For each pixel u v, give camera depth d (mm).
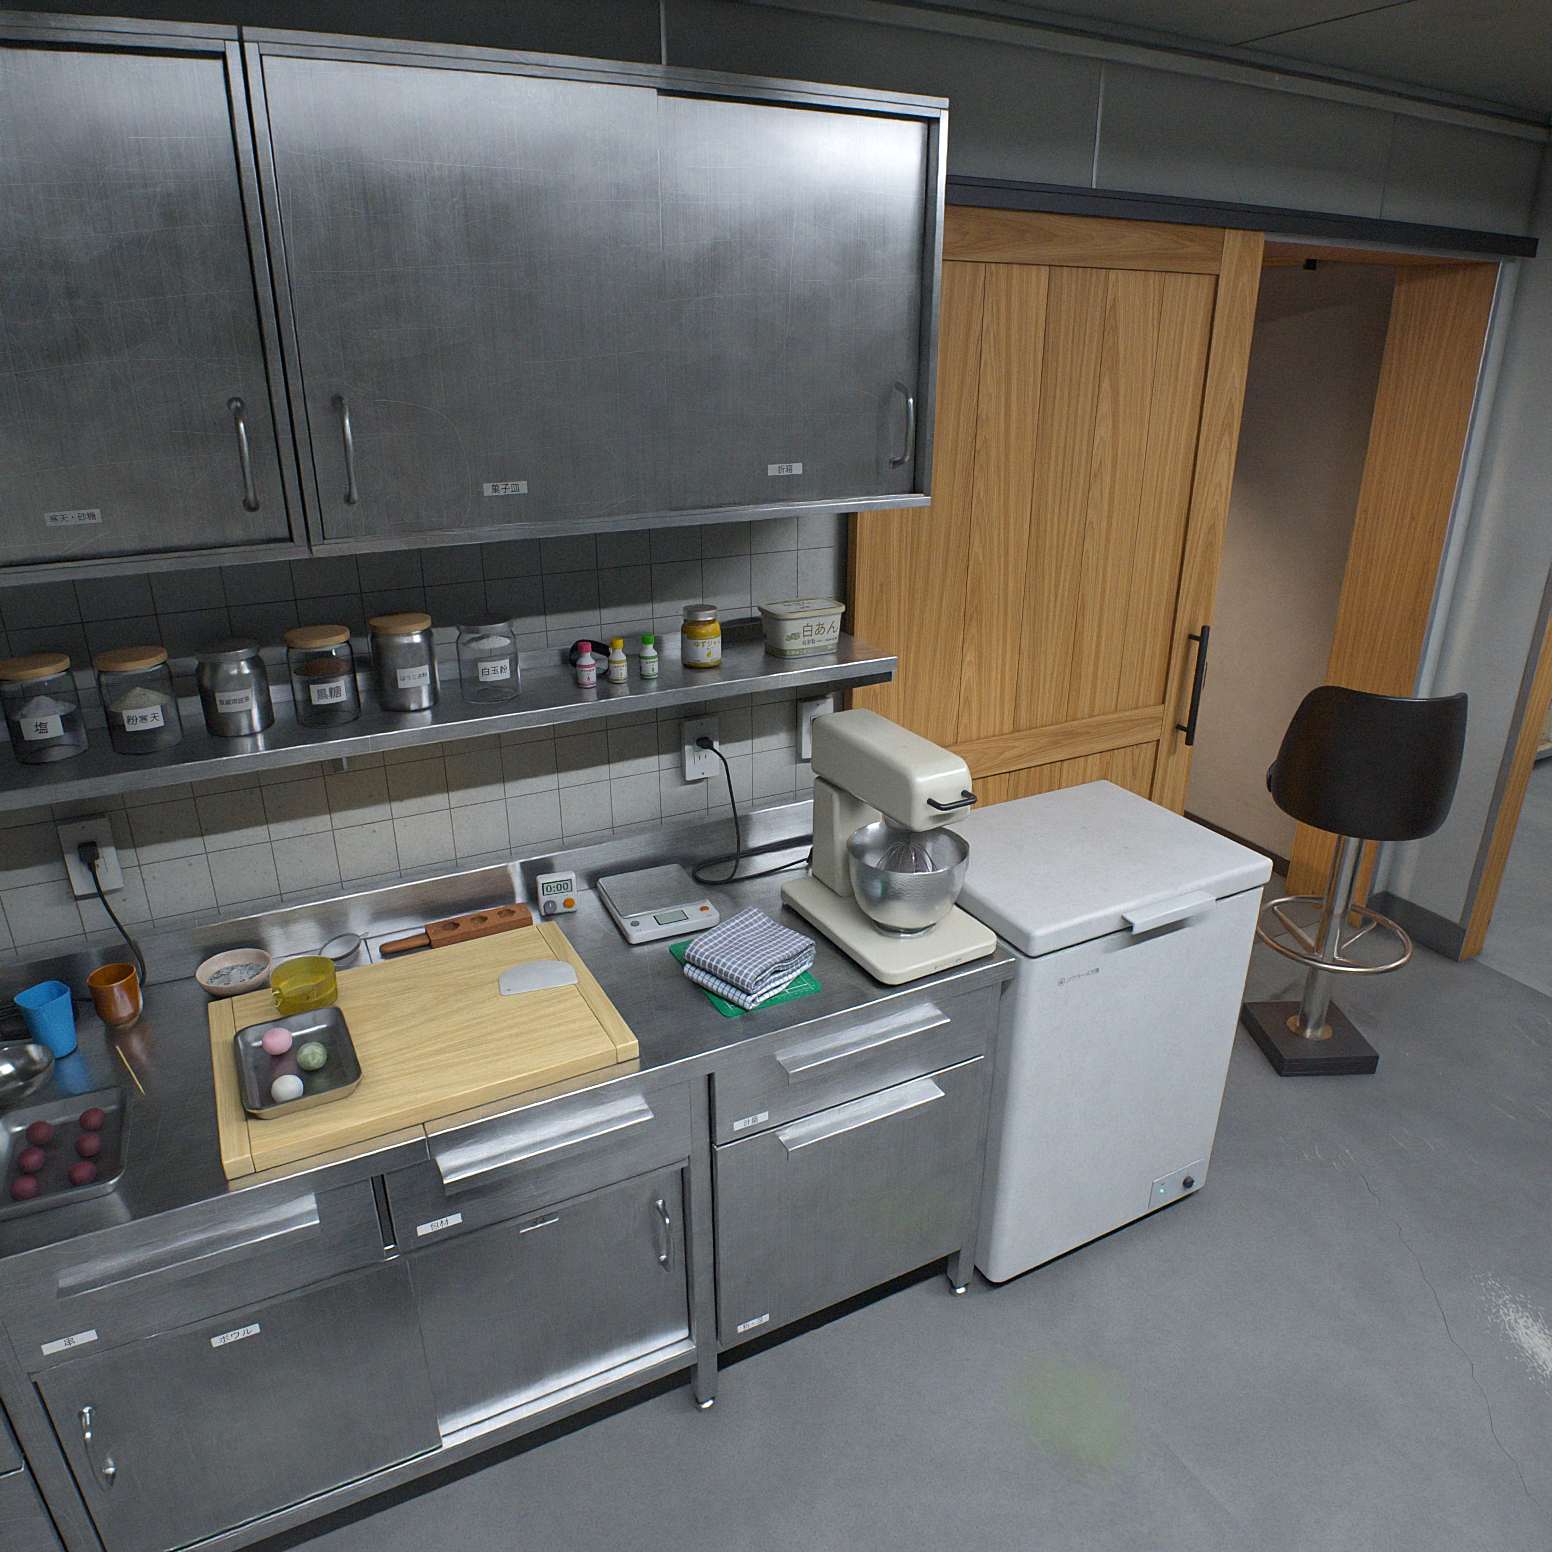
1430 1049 2888
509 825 1991
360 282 1308
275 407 1306
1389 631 3222
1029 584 2328
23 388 1203
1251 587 3761
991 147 1988
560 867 2026
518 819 1996
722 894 2051
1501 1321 2062
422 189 1305
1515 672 3001
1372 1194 2392
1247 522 3729
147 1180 1338
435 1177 1459
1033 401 2176
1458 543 3059
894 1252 1967
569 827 2049
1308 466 3478
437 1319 1599
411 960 1774
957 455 2136
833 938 1865
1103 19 1986
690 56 1697
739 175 1495
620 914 1920
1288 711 3712
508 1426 1702
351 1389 1544
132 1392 1383
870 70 1836
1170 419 2358
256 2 1419
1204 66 2115
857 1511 1740
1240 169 2267
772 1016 1681
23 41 1099
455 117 1295
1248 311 2347
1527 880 3800
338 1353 1513
